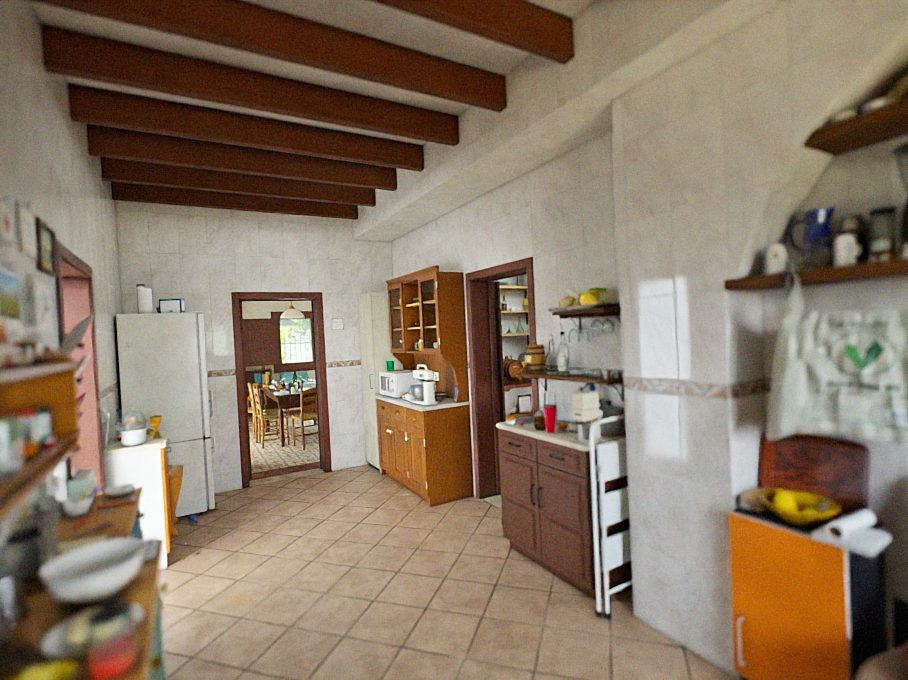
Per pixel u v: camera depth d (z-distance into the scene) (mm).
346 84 2893
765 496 1908
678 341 2170
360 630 2461
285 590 2890
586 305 2674
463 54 2639
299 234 5269
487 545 3363
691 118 2061
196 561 3334
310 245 5329
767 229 1913
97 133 3260
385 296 5272
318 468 5568
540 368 3289
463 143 3340
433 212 4519
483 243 4046
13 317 1637
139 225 4517
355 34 2400
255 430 7121
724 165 1947
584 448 2551
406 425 4472
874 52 1513
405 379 4837
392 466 4844
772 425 1787
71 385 1549
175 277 4663
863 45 1536
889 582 1774
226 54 2534
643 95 2265
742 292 2039
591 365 3032
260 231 5064
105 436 3252
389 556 3268
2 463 1175
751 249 1910
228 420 4891
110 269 3912
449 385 4672
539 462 2909
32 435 1344
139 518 2307
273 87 2747
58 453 1410
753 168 1849
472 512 3989
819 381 1655
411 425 4407
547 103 2568
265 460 6062
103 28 2281
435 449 4187
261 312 9489
